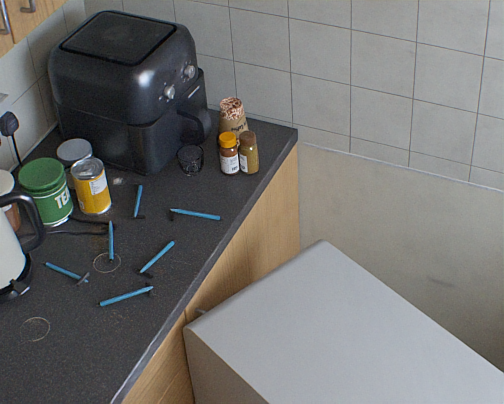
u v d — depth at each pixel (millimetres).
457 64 1872
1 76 2008
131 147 2017
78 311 1771
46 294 1811
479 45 1817
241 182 2039
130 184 2060
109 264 1867
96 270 1855
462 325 2392
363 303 1783
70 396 1611
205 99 2145
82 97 1981
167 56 1947
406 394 1607
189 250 1884
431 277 2326
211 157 2115
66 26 2196
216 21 2090
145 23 2026
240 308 1795
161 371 1785
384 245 2327
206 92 2254
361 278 1835
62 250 1907
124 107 1933
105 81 1916
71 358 1680
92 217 1982
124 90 1901
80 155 1991
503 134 1934
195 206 1988
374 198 2235
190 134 2081
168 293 1794
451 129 1991
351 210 2298
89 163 1955
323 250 1903
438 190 2124
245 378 1661
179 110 2026
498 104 1890
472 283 2273
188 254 1875
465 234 2176
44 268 1869
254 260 2135
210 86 2235
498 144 1958
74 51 1966
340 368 1664
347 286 1821
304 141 2215
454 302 2348
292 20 1992
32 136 2183
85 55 1957
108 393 1612
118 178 2079
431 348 1683
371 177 2194
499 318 2311
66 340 1715
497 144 1959
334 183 2263
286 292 1819
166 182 2057
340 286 1822
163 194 2025
